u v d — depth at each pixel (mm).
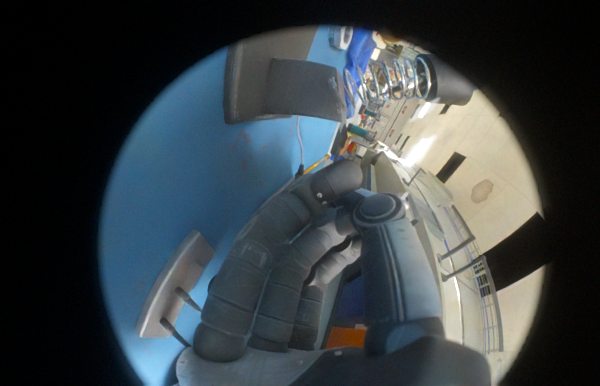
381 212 54
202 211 70
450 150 1589
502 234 589
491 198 753
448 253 651
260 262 58
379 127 5598
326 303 427
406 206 600
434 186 910
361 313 221
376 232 51
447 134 1593
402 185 572
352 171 56
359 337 184
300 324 80
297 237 88
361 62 80
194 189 54
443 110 1515
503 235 574
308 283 98
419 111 3112
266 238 65
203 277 92
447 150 1691
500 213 618
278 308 64
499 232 636
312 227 86
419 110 3103
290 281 75
